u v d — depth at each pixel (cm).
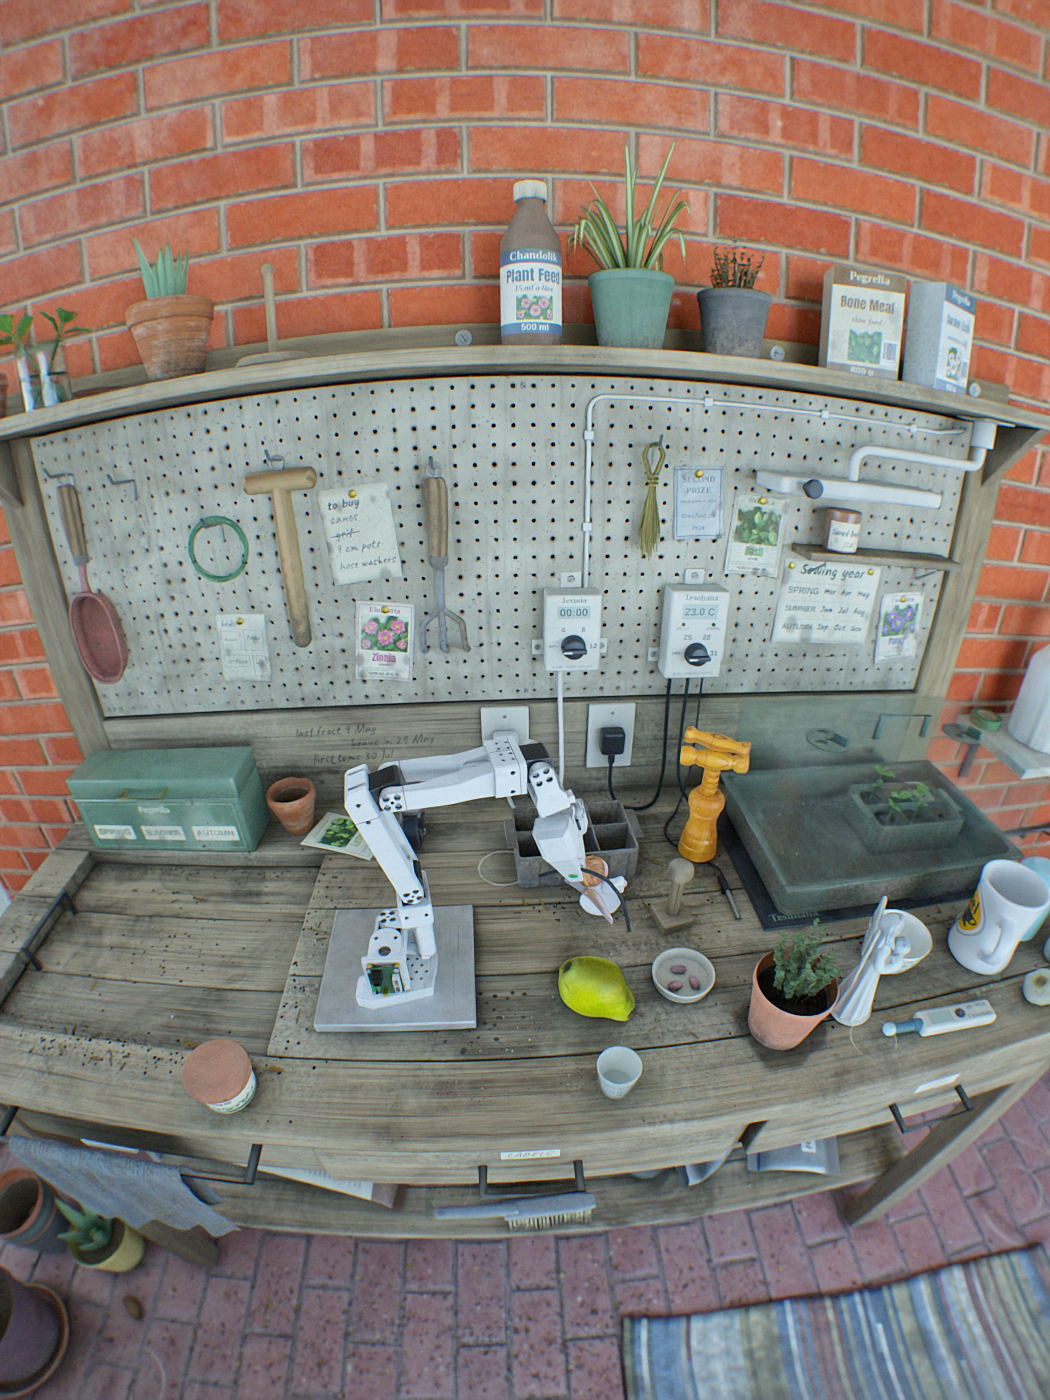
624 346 58.0
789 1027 50.9
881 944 51.4
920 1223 94.1
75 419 56.1
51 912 67.3
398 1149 48.1
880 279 55.0
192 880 80.8
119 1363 70.4
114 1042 53.1
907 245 60.1
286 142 52.0
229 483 70.1
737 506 75.5
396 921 60.1
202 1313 81.9
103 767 78.2
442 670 85.6
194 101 47.6
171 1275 87.2
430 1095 51.5
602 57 48.7
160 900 76.7
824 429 70.4
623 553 78.5
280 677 84.5
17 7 37.2
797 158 54.9
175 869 82.5
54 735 91.2
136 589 75.9
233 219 56.1
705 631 80.4
